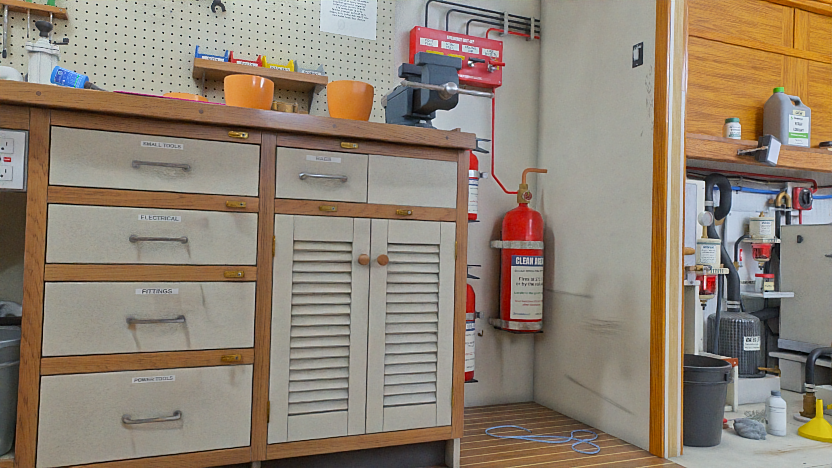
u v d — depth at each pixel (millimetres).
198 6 1881
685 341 2261
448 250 1584
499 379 2312
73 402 1247
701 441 1856
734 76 2820
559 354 2220
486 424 2035
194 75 1845
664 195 1767
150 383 1302
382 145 1516
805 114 2779
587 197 2101
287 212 1421
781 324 2769
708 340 2581
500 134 2328
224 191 1366
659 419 1758
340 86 1472
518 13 2366
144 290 1299
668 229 1770
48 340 1231
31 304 1220
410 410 1537
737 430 2000
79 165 1256
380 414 1505
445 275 1580
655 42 1819
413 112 1551
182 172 1332
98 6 1775
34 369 1221
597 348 2030
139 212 1298
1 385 1269
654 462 1712
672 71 1783
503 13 2299
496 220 2316
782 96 2753
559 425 2048
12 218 1696
